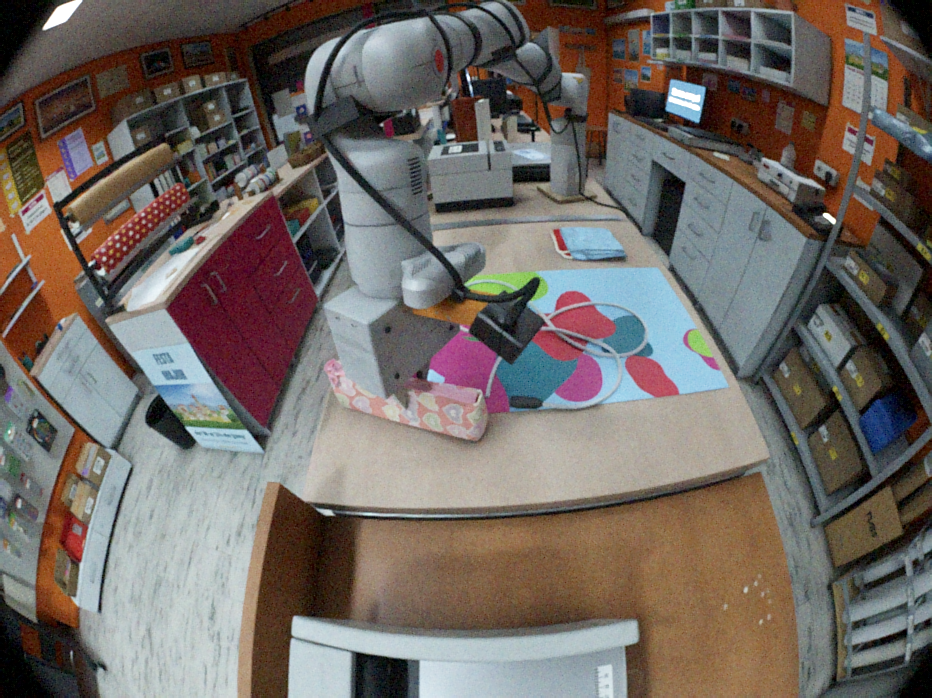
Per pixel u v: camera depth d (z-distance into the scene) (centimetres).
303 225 201.2
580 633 17.3
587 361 46.2
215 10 144.7
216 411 128.0
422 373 39.4
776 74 78.3
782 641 17.2
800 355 112.5
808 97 76.2
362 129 22.0
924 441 32.7
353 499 35.7
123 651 54.5
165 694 47.8
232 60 263.4
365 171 20.9
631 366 44.7
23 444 57.2
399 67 15.7
